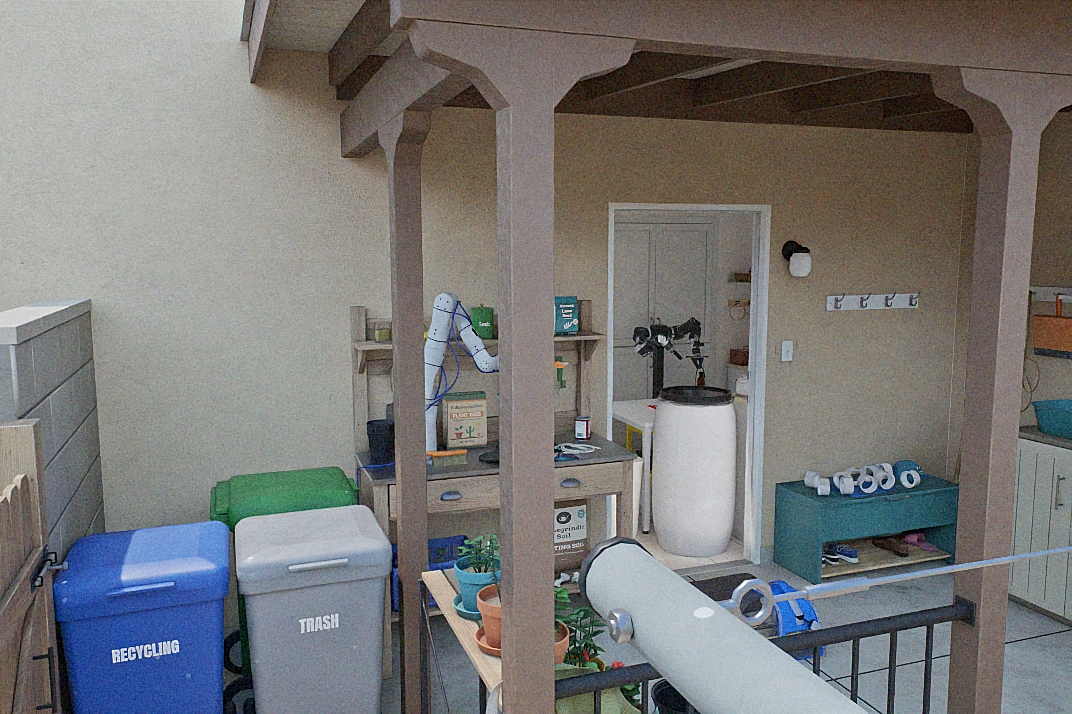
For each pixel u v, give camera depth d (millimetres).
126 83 3444
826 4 1777
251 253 3685
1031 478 4151
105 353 3532
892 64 1891
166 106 3503
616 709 1870
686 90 4280
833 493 4610
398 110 2531
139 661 2499
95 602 2404
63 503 2762
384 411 3972
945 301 5090
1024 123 2004
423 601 2685
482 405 3934
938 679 3560
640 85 3566
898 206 4883
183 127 3534
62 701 2625
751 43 1726
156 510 3674
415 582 2845
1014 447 2119
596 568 504
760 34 1731
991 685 2189
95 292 3493
